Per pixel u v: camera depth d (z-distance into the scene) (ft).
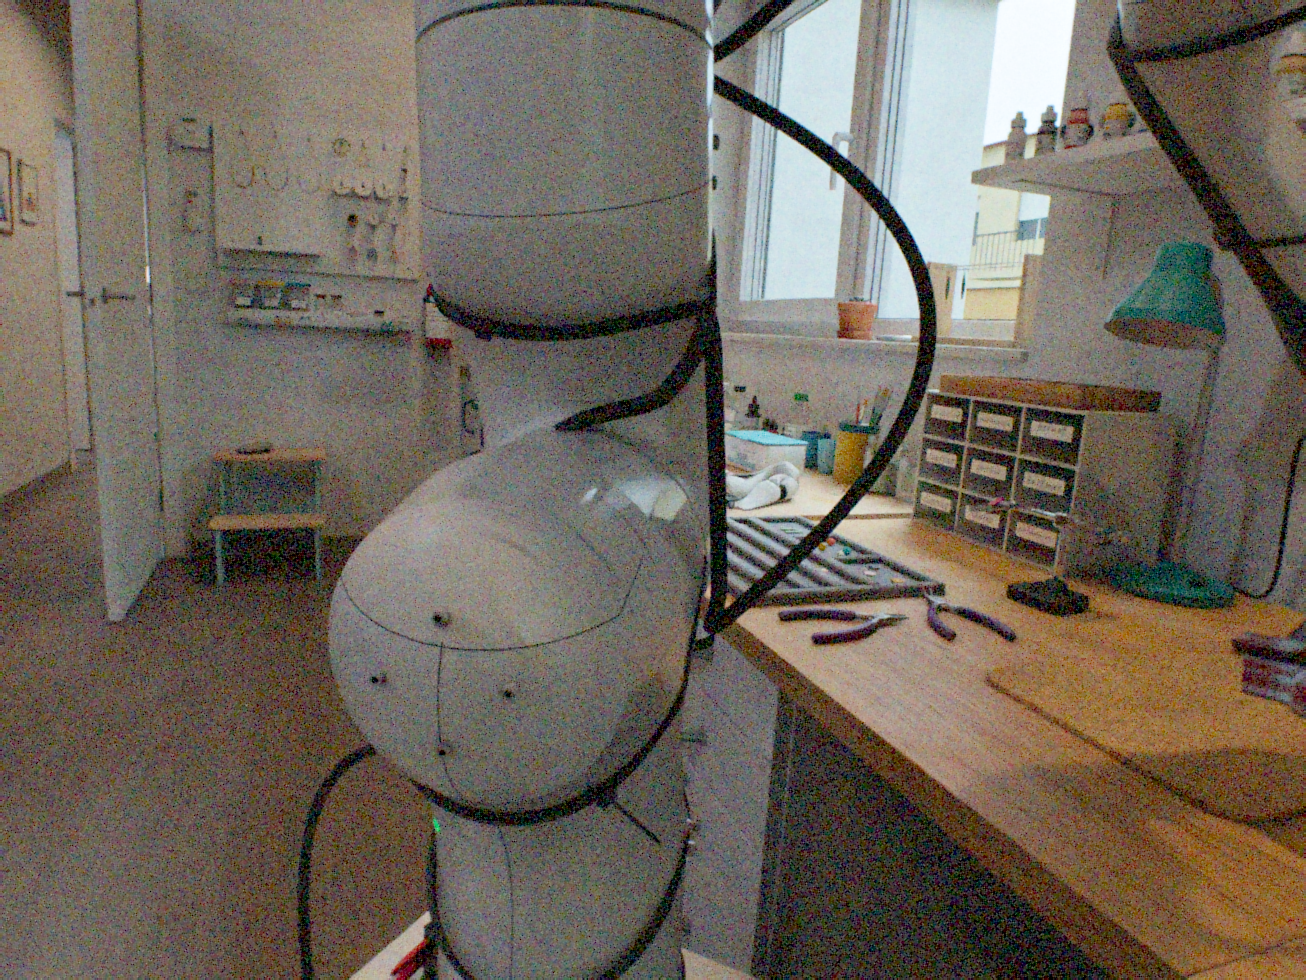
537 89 0.845
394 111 10.759
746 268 8.069
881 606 2.649
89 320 7.944
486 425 1.176
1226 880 1.322
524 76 0.845
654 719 0.883
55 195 15.093
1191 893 1.286
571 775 0.778
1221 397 3.184
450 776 0.760
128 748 6.168
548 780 0.771
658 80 0.880
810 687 2.043
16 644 7.874
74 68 7.490
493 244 0.892
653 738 0.897
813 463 5.381
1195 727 1.851
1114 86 3.609
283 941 4.366
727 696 2.710
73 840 5.056
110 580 8.470
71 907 4.486
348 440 11.404
